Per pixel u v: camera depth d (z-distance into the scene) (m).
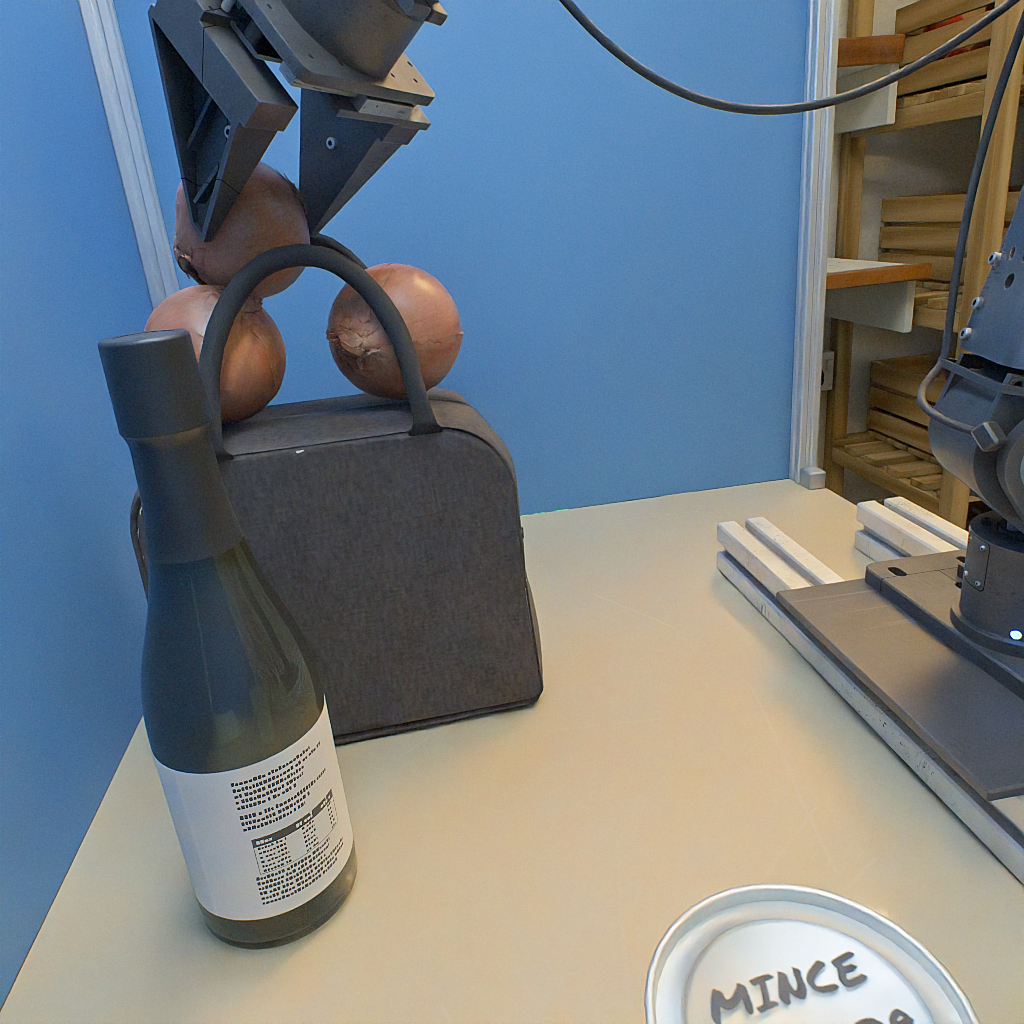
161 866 0.389
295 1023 0.306
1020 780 0.329
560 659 0.534
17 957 0.339
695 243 0.724
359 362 0.418
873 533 0.635
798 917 0.209
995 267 0.378
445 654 0.456
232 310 0.389
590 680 0.507
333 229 0.673
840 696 0.469
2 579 0.368
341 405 0.477
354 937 0.341
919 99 1.366
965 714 0.372
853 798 0.391
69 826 0.399
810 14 0.667
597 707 0.480
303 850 0.327
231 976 0.328
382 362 0.417
